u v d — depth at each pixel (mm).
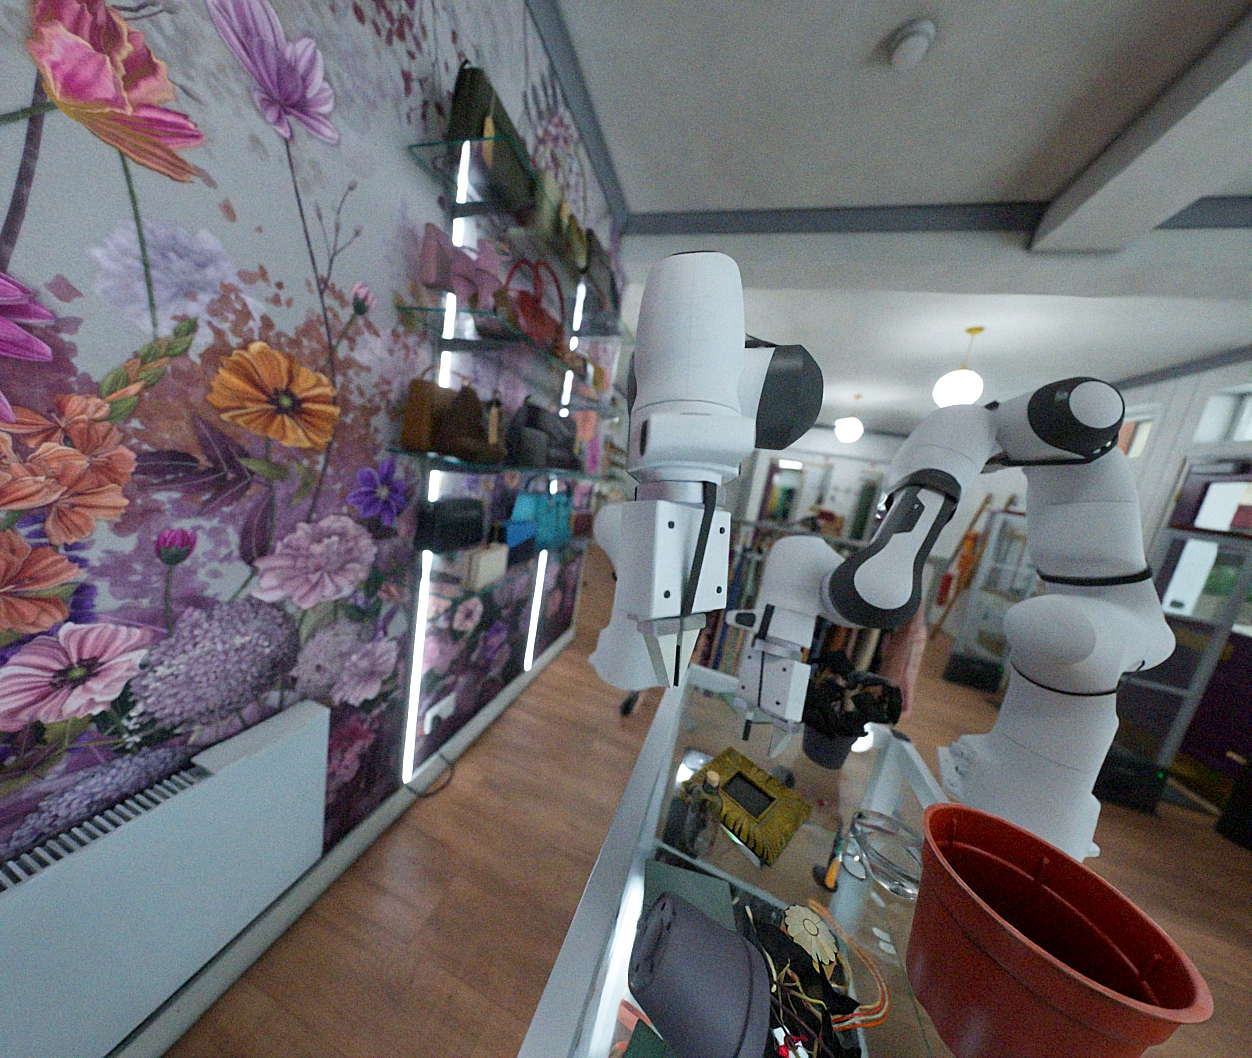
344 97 736
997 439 584
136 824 591
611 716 2040
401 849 1213
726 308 263
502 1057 829
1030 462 572
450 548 1056
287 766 811
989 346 2909
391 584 1095
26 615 506
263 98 626
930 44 1109
